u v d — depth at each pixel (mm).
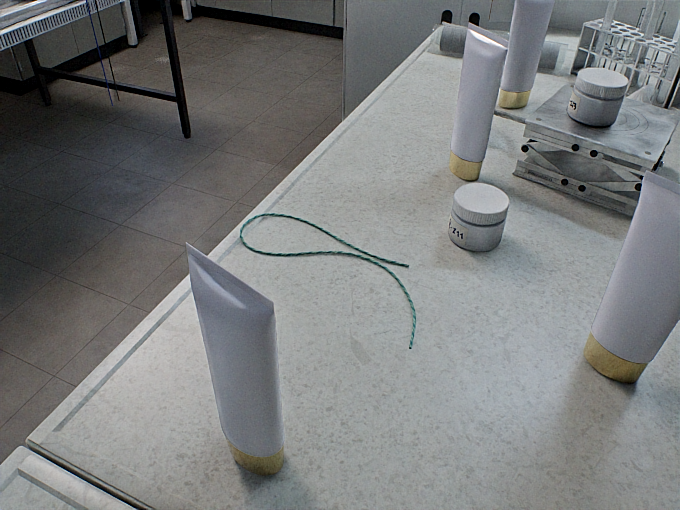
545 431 467
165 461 441
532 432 466
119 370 510
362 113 923
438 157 818
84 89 3148
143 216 2209
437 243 662
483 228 626
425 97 979
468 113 714
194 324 556
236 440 407
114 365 511
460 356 530
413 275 618
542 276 619
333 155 817
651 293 442
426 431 466
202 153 2597
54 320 1769
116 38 3510
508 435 464
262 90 3153
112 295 1862
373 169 789
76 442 451
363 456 448
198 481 429
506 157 822
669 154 841
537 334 552
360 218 698
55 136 2714
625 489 427
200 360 521
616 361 494
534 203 730
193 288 345
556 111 753
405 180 768
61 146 2637
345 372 513
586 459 447
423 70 1076
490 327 559
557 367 520
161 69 3382
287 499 419
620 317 472
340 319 565
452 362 524
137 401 484
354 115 913
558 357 530
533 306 583
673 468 441
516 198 738
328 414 478
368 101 955
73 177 2425
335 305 580
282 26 3969
